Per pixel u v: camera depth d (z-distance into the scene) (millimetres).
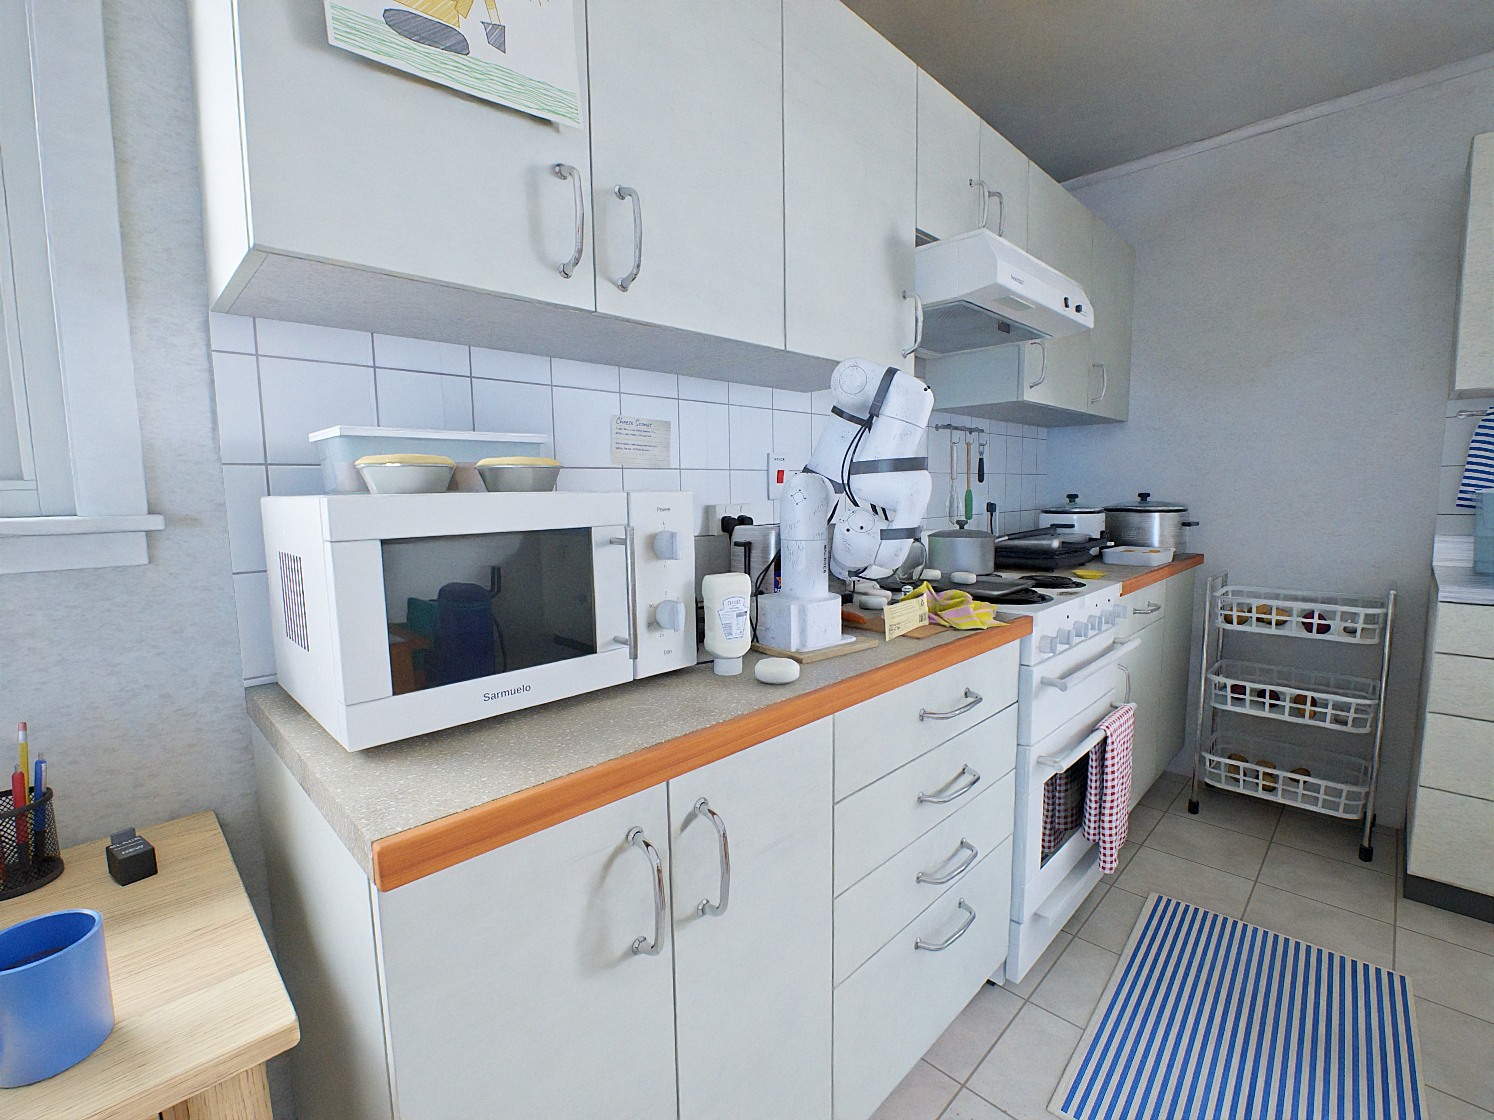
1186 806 2390
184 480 877
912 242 1477
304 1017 849
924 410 1019
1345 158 2145
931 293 1479
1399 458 2123
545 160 859
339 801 583
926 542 2097
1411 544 2121
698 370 1397
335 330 984
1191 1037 1374
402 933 543
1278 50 1889
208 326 883
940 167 1540
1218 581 2510
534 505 777
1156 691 2250
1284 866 1996
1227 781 2309
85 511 804
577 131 888
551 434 1244
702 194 1047
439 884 563
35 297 812
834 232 1283
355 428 806
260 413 926
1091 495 2806
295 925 825
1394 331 2103
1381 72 1984
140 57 813
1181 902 1828
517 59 801
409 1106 556
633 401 1369
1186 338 2512
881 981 1092
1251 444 2400
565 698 871
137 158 820
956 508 2370
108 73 794
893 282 1435
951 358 2095
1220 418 2459
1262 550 2405
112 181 796
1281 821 2265
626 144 943
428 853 530
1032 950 1527
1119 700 1944
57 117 759
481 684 746
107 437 812
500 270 828
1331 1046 1337
